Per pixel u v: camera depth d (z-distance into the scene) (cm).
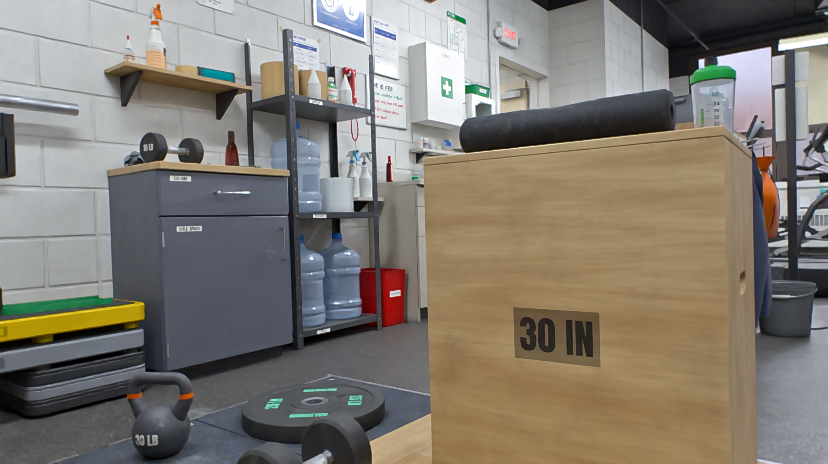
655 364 103.3
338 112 325.5
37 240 230.8
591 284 109.4
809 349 259.7
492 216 121.0
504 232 119.5
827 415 175.0
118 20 256.9
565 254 112.2
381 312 346.5
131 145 261.2
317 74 321.0
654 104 104.7
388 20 404.0
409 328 341.6
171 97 276.2
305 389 198.8
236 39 305.4
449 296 127.8
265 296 264.9
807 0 739.0
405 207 364.9
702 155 97.8
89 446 167.7
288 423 164.0
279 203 271.8
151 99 268.4
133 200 238.7
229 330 249.6
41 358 193.4
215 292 244.4
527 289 117.0
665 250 101.7
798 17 802.5
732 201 104.2
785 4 750.8
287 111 288.7
